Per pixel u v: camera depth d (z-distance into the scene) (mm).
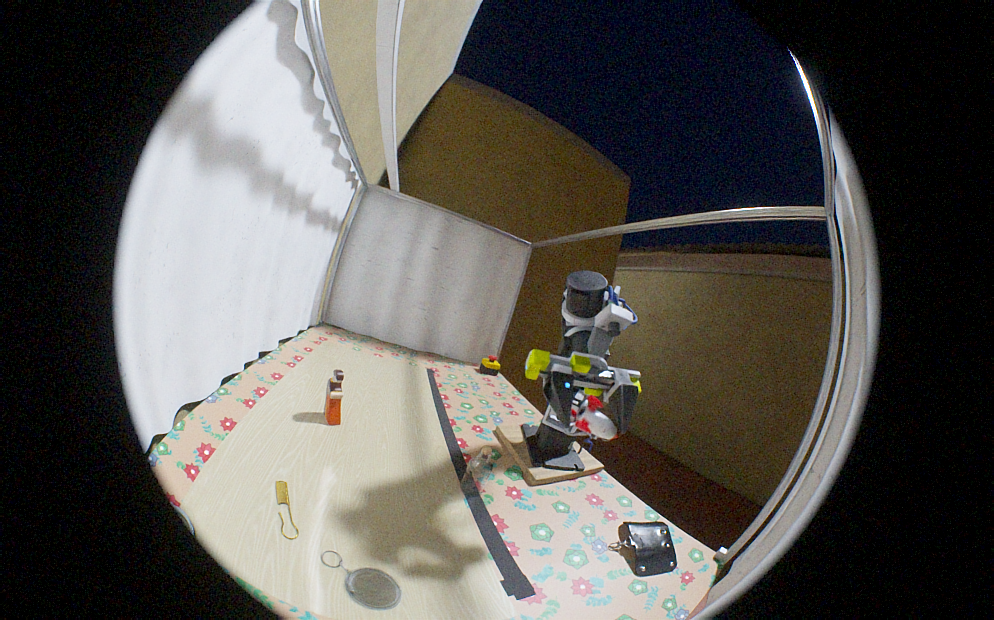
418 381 707
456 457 399
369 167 913
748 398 1332
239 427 177
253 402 250
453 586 119
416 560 146
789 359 975
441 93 1378
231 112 91
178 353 104
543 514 283
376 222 923
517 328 1807
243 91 85
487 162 1587
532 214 1758
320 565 76
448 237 1049
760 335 1400
